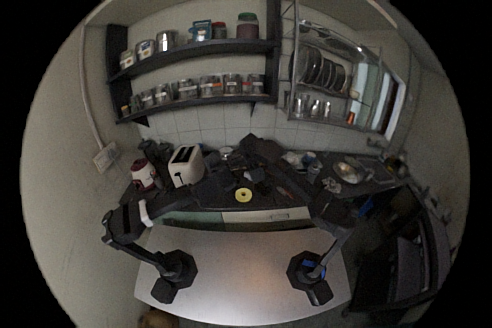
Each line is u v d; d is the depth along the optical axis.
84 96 0.218
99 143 0.438
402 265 0.292
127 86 0.543
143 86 0.628
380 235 1.086
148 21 0.252
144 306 0.485
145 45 0.303
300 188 0.283
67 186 0.204
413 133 0.731
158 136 0.934
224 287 0.422
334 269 0.439
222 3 0.292
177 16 0.308
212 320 0.295
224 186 0.341
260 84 0.638
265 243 0.589
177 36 0.371
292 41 0.515
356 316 0.415
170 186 0.731
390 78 0.525
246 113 0.888
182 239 0.584
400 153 0.995
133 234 0.180
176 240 0.575
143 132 0.881
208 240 0.594
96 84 0.276
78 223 0.246
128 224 0.201
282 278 0.450
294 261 0.501
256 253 0.550
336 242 0.255
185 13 0.306
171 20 0.320
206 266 0.491
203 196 0.304
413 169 0.828
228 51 0.545
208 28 0.329
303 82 0.600
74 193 0.252
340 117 0.878
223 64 0.638
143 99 0.600
